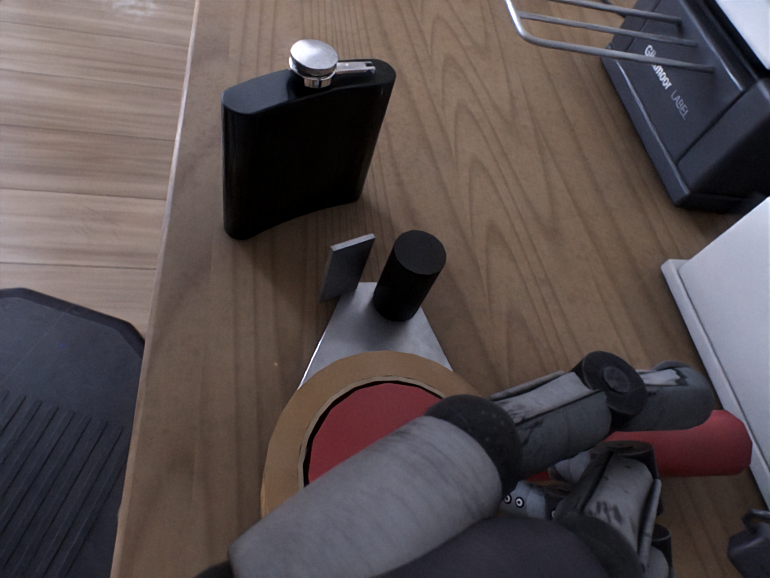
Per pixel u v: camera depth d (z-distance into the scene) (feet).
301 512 0.259
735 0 1.204
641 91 1.484
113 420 2.296
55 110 4.208
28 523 2.029
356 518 0.251
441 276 1.092
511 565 0.247
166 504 0.761
